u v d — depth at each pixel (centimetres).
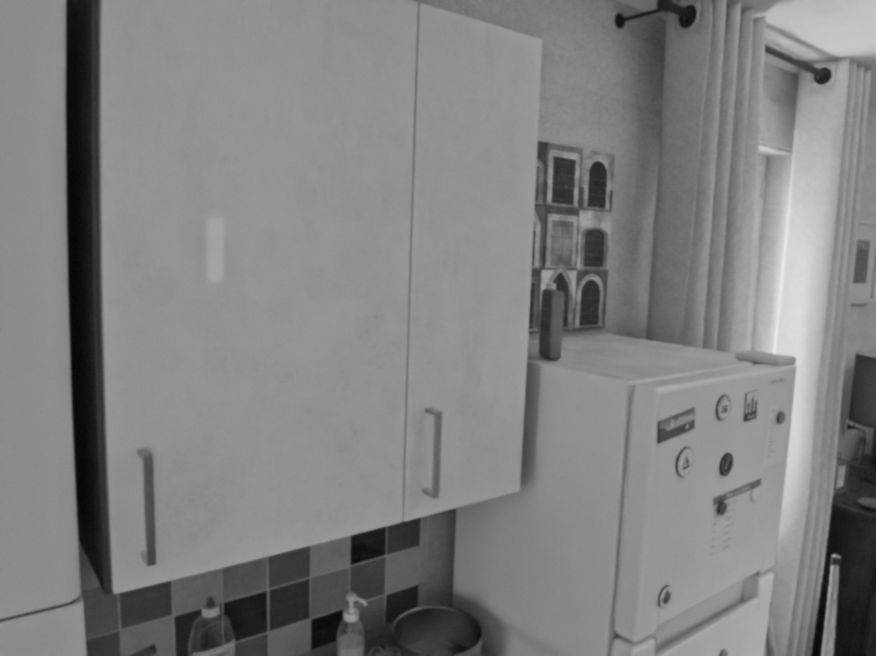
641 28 200.7
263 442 104.4
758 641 158.0
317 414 109.6
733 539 143.6
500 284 130.5
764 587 156.1
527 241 133.5
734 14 187.3
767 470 149.5
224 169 95.9
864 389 294.8
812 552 261.9
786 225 249.1
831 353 253.7
